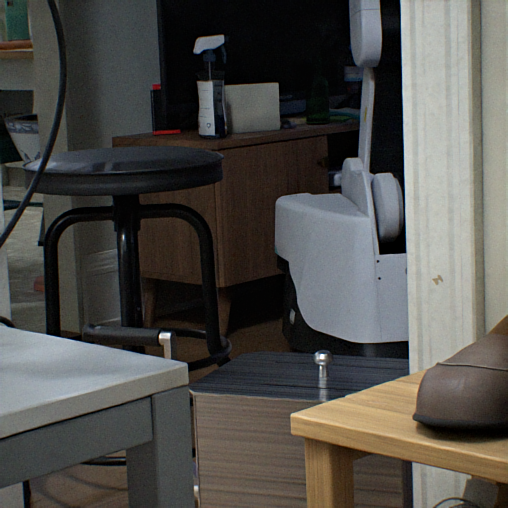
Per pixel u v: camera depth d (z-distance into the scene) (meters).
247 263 3.870
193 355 3.754
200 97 3.829
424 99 1.736
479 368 1.392
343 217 3.396
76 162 2.518
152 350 3.827
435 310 1.769
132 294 2.522
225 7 4.042
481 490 1.548
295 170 3.971
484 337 1.476
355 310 3.314
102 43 4.042
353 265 3.335
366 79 3.591
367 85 3.583
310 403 1.924
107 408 1.018
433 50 1.715
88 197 4.052
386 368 2.065
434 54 1.715
